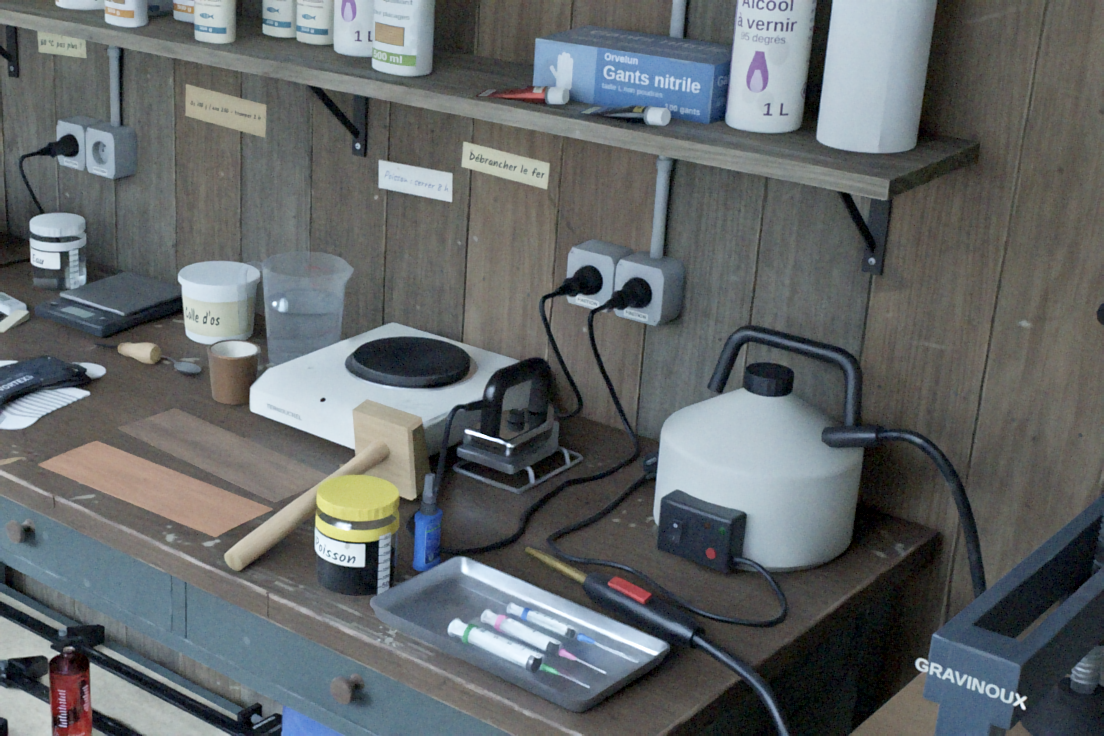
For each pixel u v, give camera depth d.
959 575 2.072
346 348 2.423
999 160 1.911
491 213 2.405
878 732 1.836
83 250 3.032
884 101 1.849
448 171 2.437
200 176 2.782
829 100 1.887
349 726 1.932
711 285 2.198
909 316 2.029
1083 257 1.877
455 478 2.178
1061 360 1.922
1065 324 1.909
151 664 3.040
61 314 2.672
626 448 2.264
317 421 2.263
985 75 1.897
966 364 1.998
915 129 1.881
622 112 1.991
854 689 2.077
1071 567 1.605
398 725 1.878
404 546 2.007
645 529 2.049
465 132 2.399
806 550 1.938
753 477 1.908
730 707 1.747
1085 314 1.891
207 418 2.351
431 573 1.908
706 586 1.921
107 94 2.882
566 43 2.082
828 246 2.076
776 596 1.900
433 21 2.209
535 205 2.351
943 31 1.916
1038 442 1.964
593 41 2.089
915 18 1.822
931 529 2.051
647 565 1.966
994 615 1.478
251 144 2.686
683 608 1.875
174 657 3.159
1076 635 1.472
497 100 2.098
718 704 1.724
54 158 3.020
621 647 1.793
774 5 1.895
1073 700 1.654
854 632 2.057
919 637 2.129
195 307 2.595
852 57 1.850
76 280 2.828
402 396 2.261
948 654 1.422
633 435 2.262
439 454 2.245
